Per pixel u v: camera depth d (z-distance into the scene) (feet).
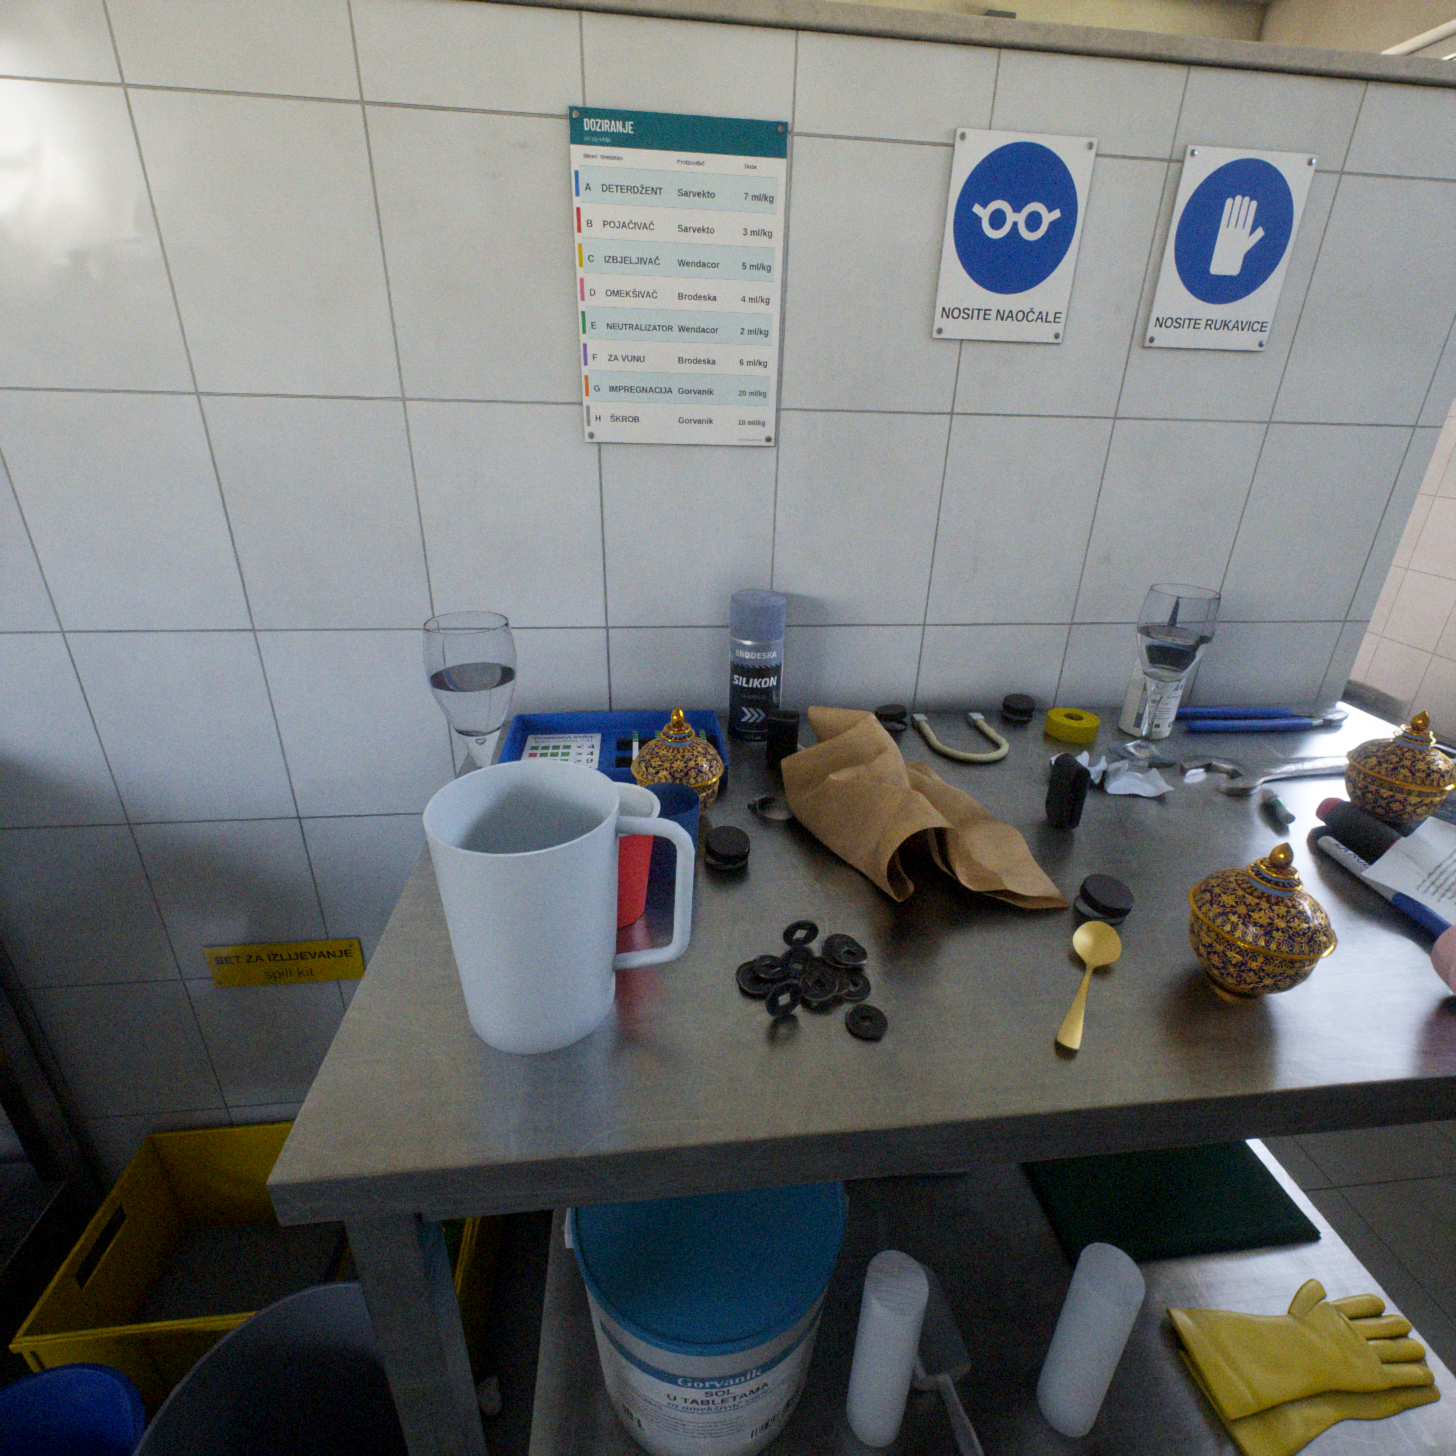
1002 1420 2.755
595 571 2.894
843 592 3.046
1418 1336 3.042
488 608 2.901
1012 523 3.015
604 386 2.629
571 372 2.609
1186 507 3.076
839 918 1.987
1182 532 3.118
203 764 3.015
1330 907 2.089
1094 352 2.790
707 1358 2.239
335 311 2.456
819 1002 1.712
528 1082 1.495
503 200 2.390
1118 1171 3.623
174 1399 2.492
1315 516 3.160
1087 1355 2.533
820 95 2.380
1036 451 2.911
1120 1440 2.711
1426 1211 4.254
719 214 2.465
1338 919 2.041
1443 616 8.364
